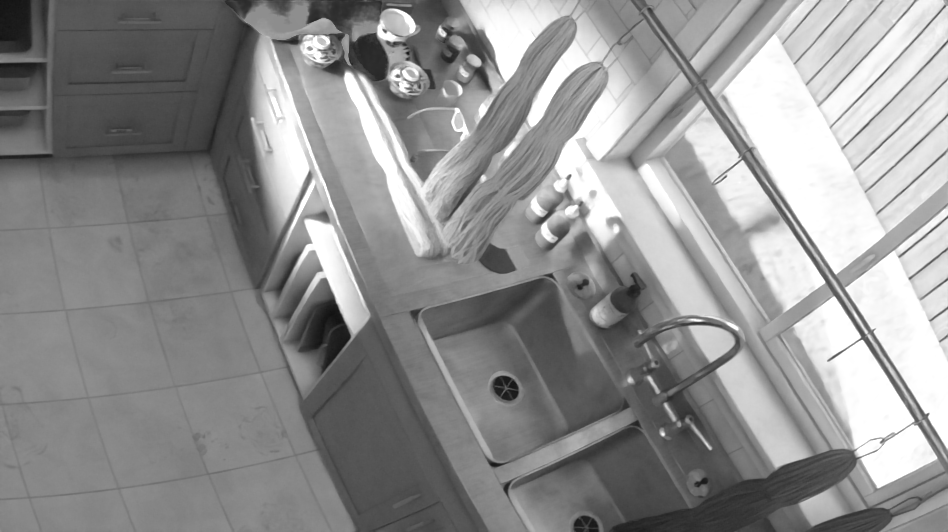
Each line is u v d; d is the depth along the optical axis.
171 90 2.193
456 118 2.090
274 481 1.834
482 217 1.504
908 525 1.158
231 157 2.307
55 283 1.909
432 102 2.090
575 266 1.897
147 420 1.767
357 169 1.794
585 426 1.689
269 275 2.143
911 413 0.817
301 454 1.950
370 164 1.826
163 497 1.606
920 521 1.138
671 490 1.509
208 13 2.045
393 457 1.568
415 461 1.478
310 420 1.935
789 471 0.946
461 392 1.718
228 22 2.112
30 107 1.965
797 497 0.922
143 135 2.285
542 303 1.864
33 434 1.510
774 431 1.490
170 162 2.489
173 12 1.971
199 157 2.573
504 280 1.760
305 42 1.922
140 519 1.511
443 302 1.634
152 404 1.815
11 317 1.732
